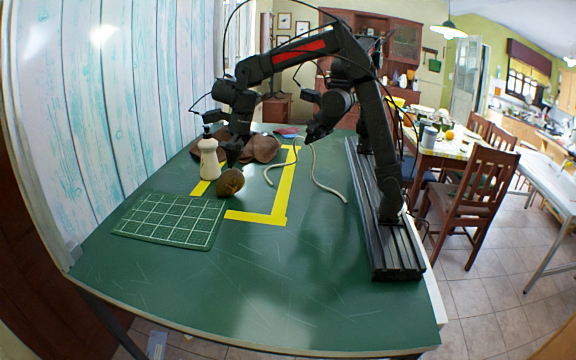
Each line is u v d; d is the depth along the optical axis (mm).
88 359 685
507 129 3161
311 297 447
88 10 405
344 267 516
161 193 748
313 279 488
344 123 3870
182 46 931
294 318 405
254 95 597
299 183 837
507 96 3335
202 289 452
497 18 2523
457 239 1738
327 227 639
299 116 4409
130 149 721
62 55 376
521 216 1929
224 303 428
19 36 234
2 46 184
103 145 591
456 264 1493
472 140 1675
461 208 1321
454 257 1560
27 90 302
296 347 352
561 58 2242
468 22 2976
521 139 3142
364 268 511
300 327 388
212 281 473
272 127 1366
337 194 774
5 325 315
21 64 266
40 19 272
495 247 1581
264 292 457
